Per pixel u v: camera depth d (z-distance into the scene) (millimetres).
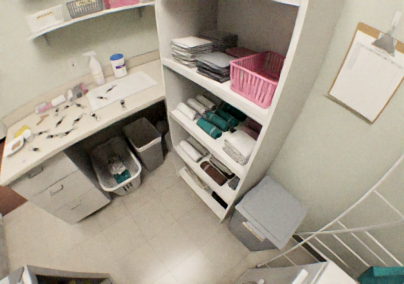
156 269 1067
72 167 888
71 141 773
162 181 1611
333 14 352
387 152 449
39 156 684
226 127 902
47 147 727
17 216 1165
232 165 757
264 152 676
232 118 926
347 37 415
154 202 1459
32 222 1166
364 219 621
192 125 964
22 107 861
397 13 233
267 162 914
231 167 768
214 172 1080
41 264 920
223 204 1308
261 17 630
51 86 969
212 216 1383
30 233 1086
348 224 721
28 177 689
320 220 903
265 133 508
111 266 1044
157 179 1624
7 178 571
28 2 541
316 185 837
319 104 641
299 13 254
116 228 1268
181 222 1343
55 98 965
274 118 482
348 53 434
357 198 633
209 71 647
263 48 715
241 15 698
